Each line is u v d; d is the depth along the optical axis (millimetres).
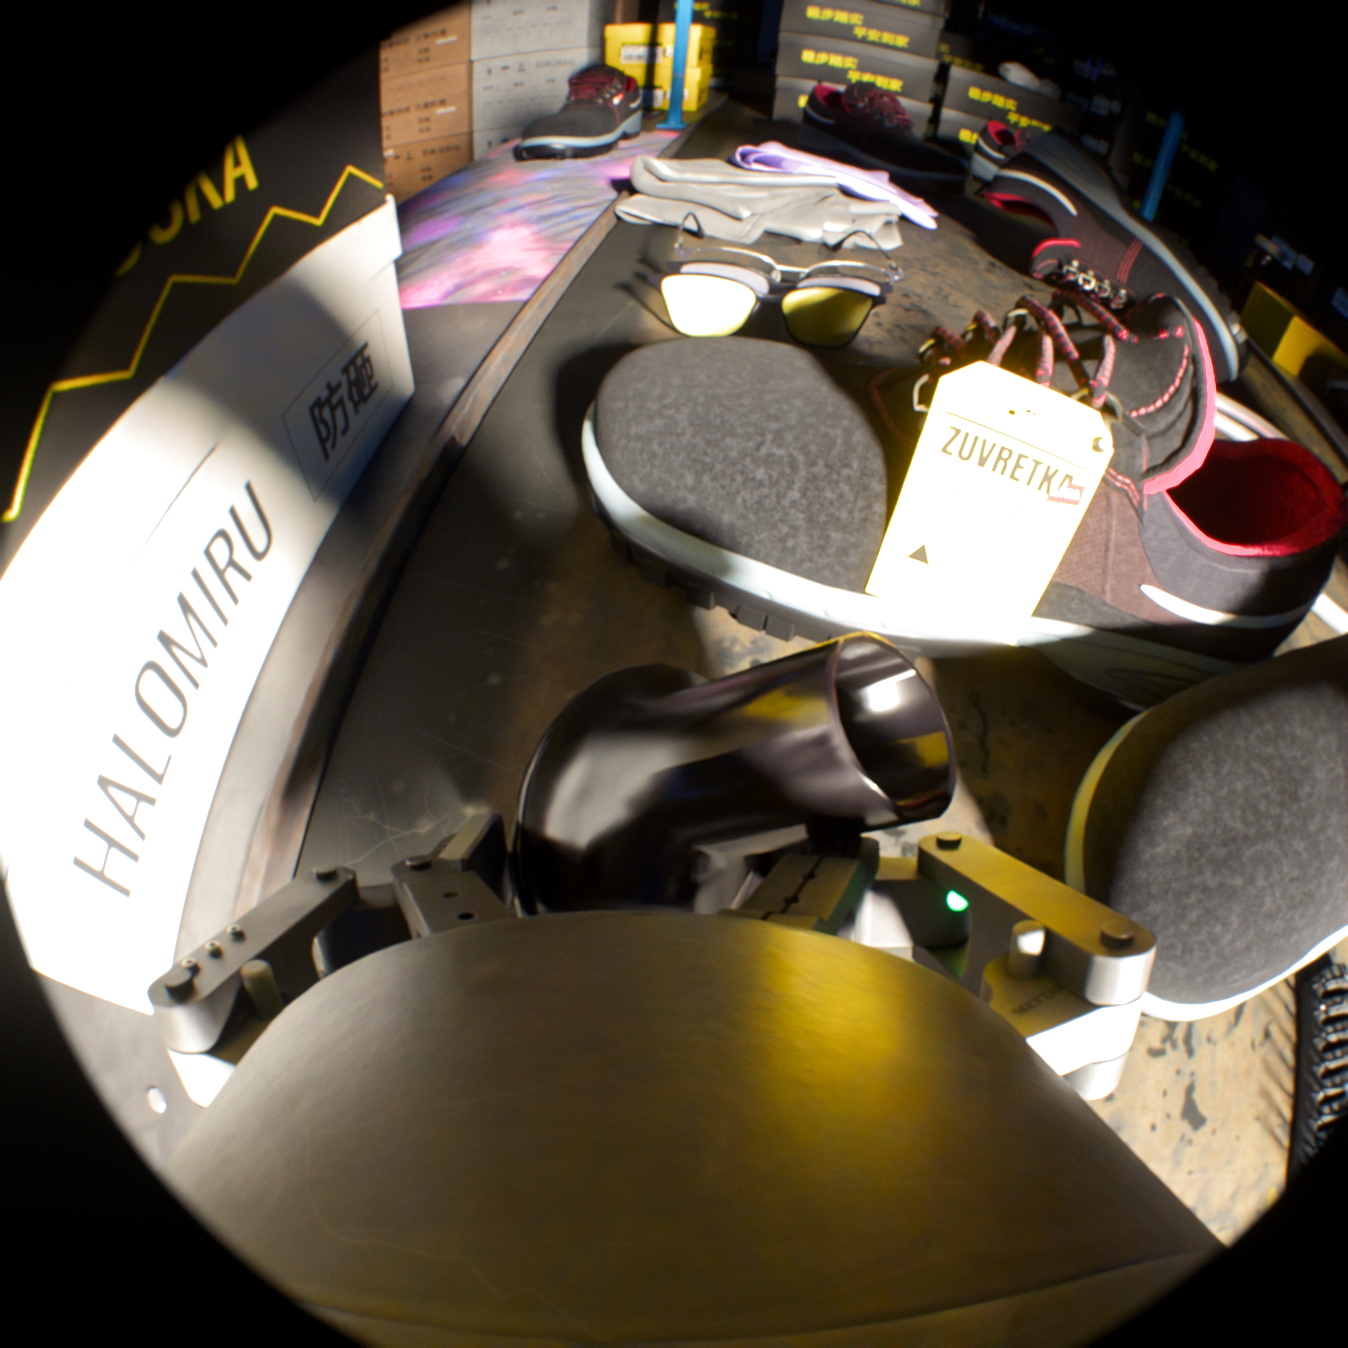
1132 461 149
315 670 196
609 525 230
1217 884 128
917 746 132
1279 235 685
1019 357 164
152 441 122
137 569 130
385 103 1321
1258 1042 158
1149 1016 157
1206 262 2038
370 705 205
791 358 211
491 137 1536
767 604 218
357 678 217
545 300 355
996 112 895
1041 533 171
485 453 277
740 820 118
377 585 224
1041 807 206
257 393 171
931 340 186
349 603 212
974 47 940
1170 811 141
